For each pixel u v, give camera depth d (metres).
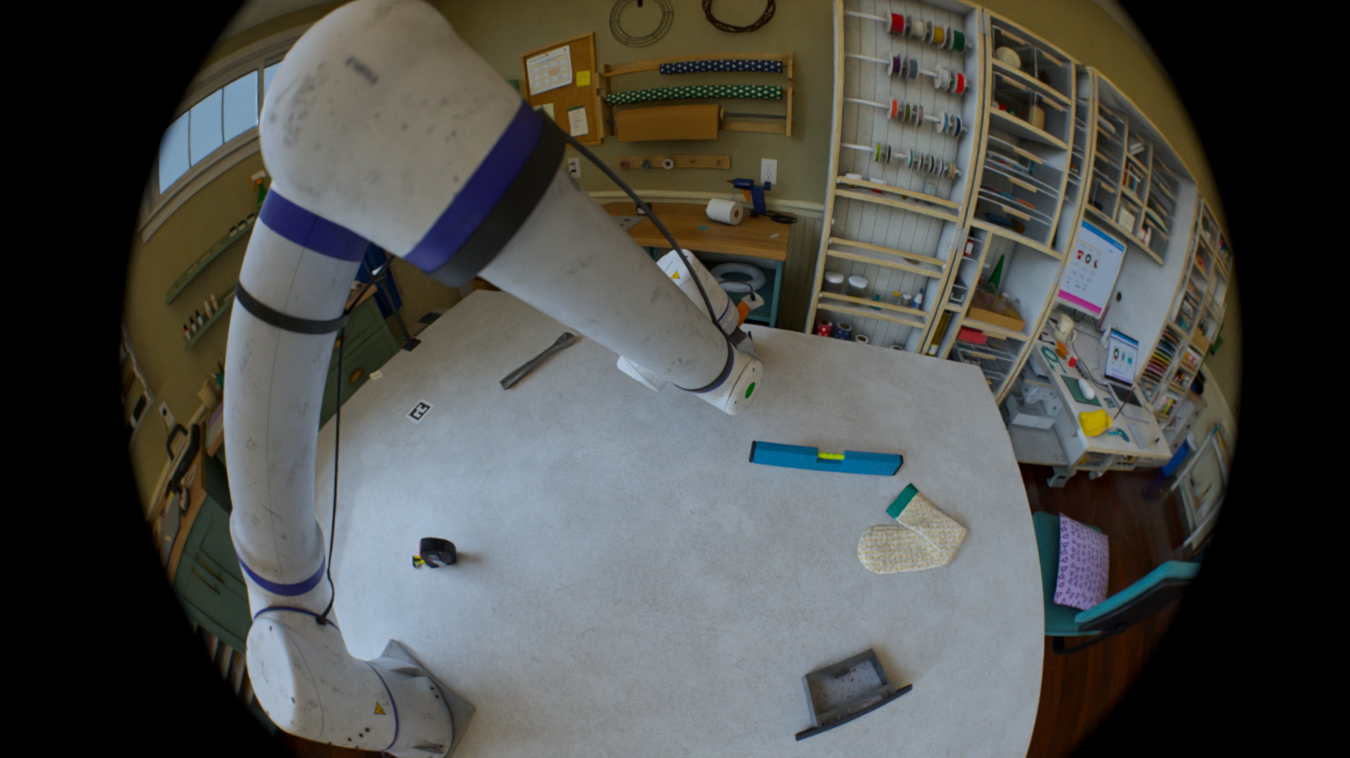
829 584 0.435
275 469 0.149
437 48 0.090
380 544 0.450
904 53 0.589
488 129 0.129
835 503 0.551
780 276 1.110
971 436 0.619
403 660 0.274
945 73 0.532
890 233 0.953
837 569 0.453
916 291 1.029
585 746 0.240
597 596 0.441
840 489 0.572
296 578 0.151
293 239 0.133
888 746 0.189
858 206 0.944
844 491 0.568
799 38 0.928
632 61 1.168
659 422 0.728
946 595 0.367
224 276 0.495
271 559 0.129
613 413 0.751
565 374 0.859
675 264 0.608
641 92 1.197
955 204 0.729
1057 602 0.352
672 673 0.345
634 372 0.600
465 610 0.391
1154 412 0.524
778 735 0.251
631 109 1.269
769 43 0.981
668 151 1.418
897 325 1.131
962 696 0.209
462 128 0.118
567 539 0.519
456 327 1.075
